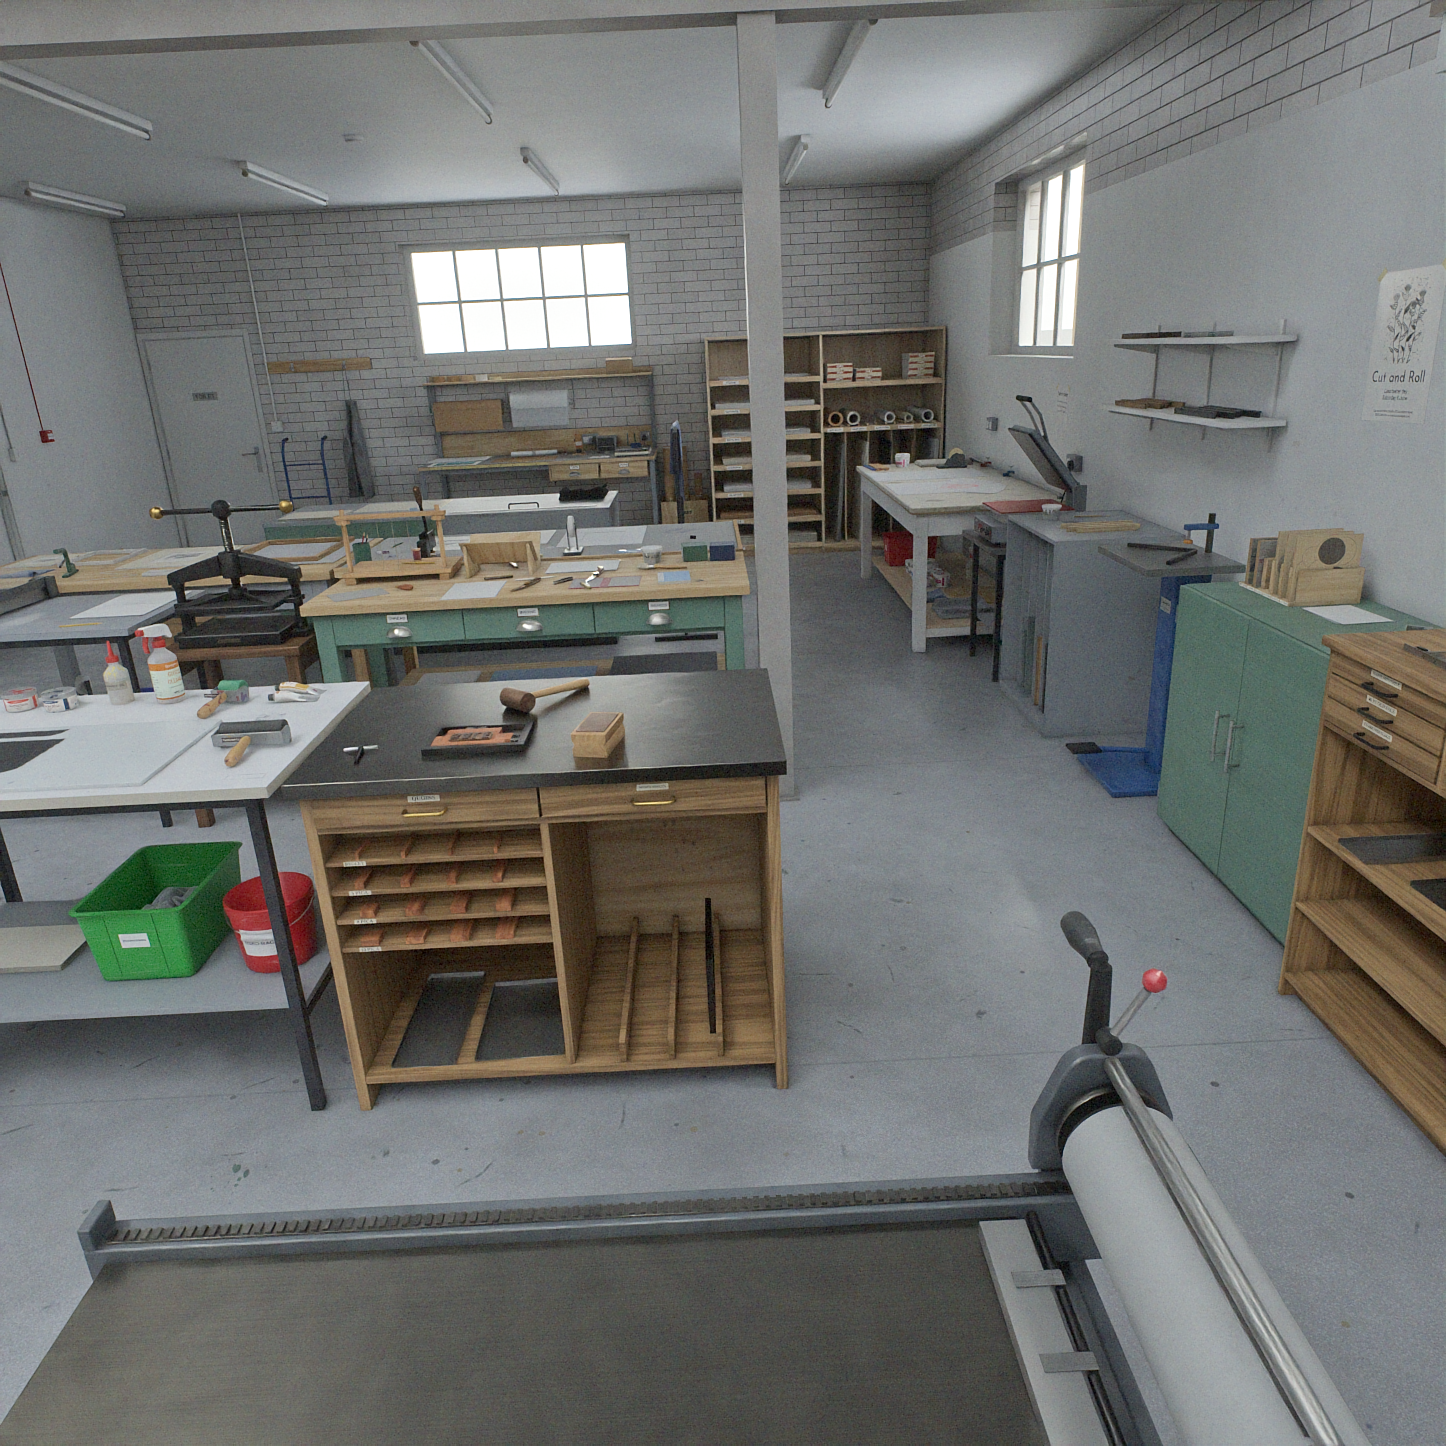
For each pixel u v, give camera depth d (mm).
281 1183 2400
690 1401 947
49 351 8017
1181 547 4077
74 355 8335
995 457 7410
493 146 6633
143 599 4443
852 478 9787
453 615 4013
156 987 2644
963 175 7896
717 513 9491
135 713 2809
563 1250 1113
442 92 5228
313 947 2747
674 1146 2454
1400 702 2320
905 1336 999
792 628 6847
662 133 6484
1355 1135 2389
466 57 4639
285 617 4294
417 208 8957
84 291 8515
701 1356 989
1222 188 4052
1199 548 4122
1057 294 6486
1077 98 5511
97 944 2630
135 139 5945
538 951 3096
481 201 8949
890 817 4083
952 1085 2610
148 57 4414
